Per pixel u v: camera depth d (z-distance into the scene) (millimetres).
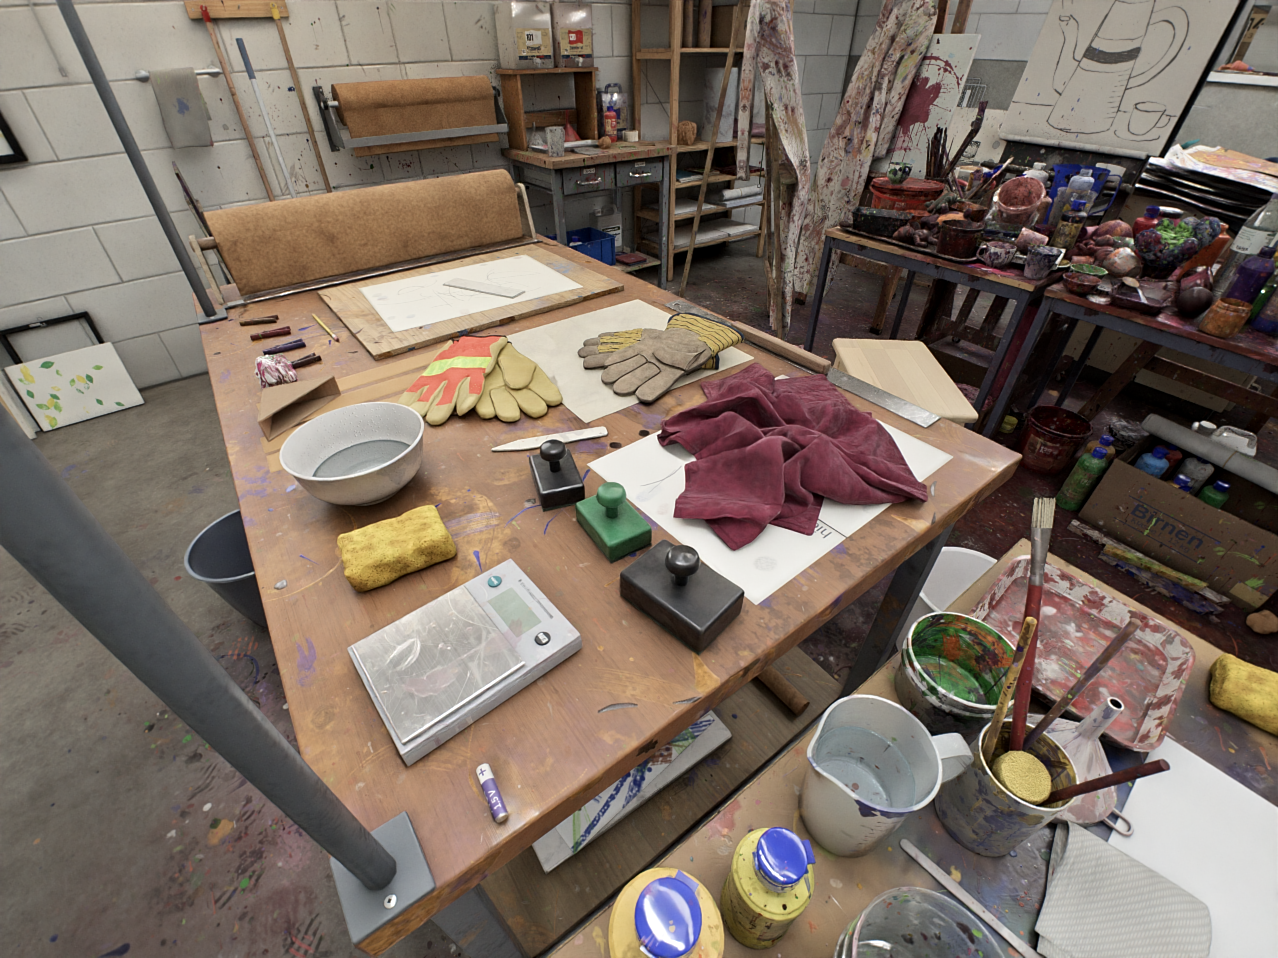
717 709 1144
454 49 2702
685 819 980
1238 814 490
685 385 892
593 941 431
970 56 2358
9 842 1111
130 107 2135
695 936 292
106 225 2273
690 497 642
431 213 1365
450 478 707
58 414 2383
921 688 539
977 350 2927
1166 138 1879
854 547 606
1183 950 401
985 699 587
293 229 1212
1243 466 1632
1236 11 1685
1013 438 2276
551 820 413
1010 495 1989
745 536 604
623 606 546
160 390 2658
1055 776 448
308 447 675
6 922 1001
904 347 1495
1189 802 500
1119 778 368
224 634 1538
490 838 385
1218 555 1580
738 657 500
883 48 2583
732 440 713
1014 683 400
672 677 485
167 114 2147
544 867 908
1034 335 1666
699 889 339
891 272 2921
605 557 598
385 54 2550
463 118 2725
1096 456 1801
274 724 1332
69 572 157
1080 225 1726
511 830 389
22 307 2237
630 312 1130
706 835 492
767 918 365
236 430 801
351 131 2479
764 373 846
